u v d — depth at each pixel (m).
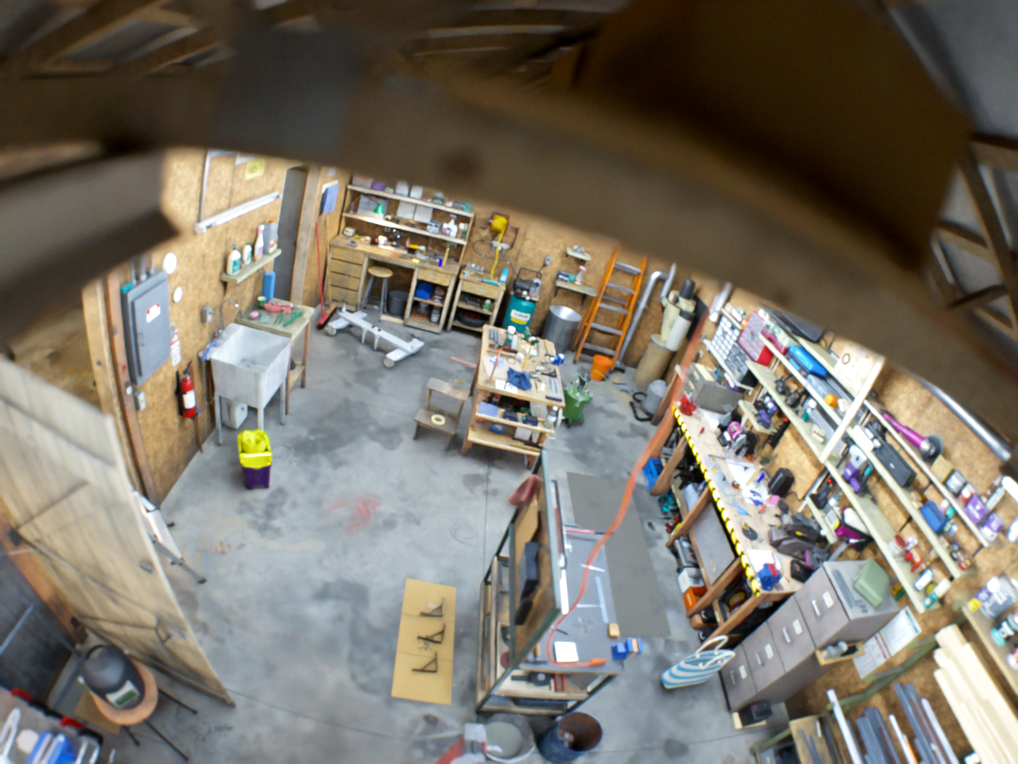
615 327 6.793
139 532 0.935
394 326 6.063
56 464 0.853
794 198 0.185
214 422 3.457
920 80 0.232
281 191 3.666
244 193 2.990
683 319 5.766
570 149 0.379
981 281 1.343
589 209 0.405
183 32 1.199
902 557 1.949
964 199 1.069
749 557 2.740
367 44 0.329
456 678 2.373
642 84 0.340
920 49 0.710
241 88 0.337
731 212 0.401
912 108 0.246
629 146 0.217
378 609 2.656
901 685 1.471
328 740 1.762
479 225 6.093
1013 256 0.961
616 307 6.414
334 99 0.351
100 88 0.310
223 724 1.585
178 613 1.150
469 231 6.081
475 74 0.165
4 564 1.037
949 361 0.478
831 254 0.415
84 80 0.301
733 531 2.992
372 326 5.402
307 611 2.454
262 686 1.893
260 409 3.195
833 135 0.268
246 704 1.752
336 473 3.590
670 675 2.515
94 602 1.305
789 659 2.123
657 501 4.446
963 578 1.525
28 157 0.939
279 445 3.623
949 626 1.402
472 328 6.325
